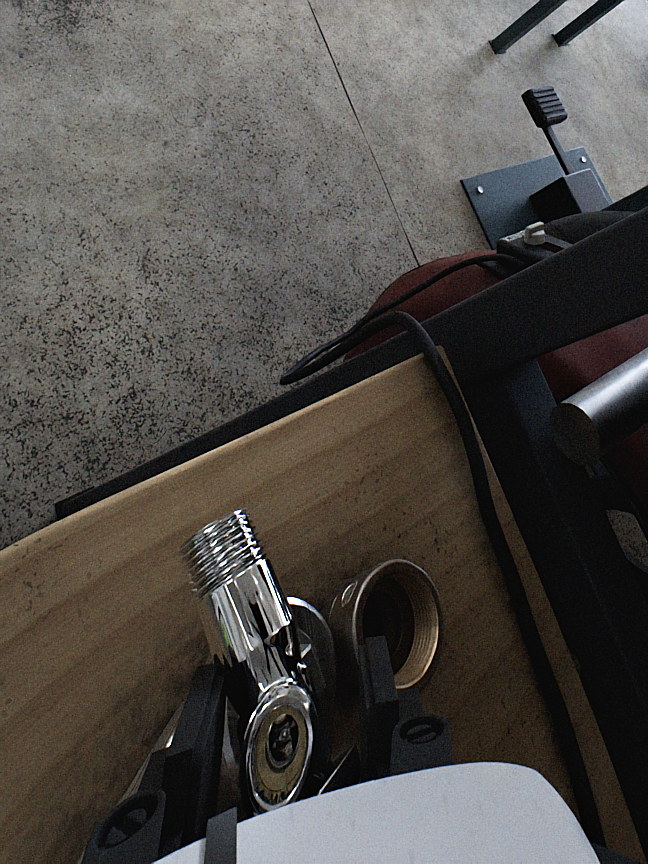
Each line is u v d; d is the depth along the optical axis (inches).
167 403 44.90
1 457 39.17
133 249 48.57
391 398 14.77
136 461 42.41
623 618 14.86
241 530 8.21
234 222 53.33
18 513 38.40
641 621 15.04
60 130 50.05
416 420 14.82
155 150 52.95
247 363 48.72
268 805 6.63
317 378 21.10
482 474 14.43
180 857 5.15
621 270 13.71
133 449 42.64
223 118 57.29
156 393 44.86
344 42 68.44
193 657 10.99
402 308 35.82
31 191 47.02
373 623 12.47
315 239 56.14
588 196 68.05
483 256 33.08
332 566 12.59
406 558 13.31
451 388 15.05
